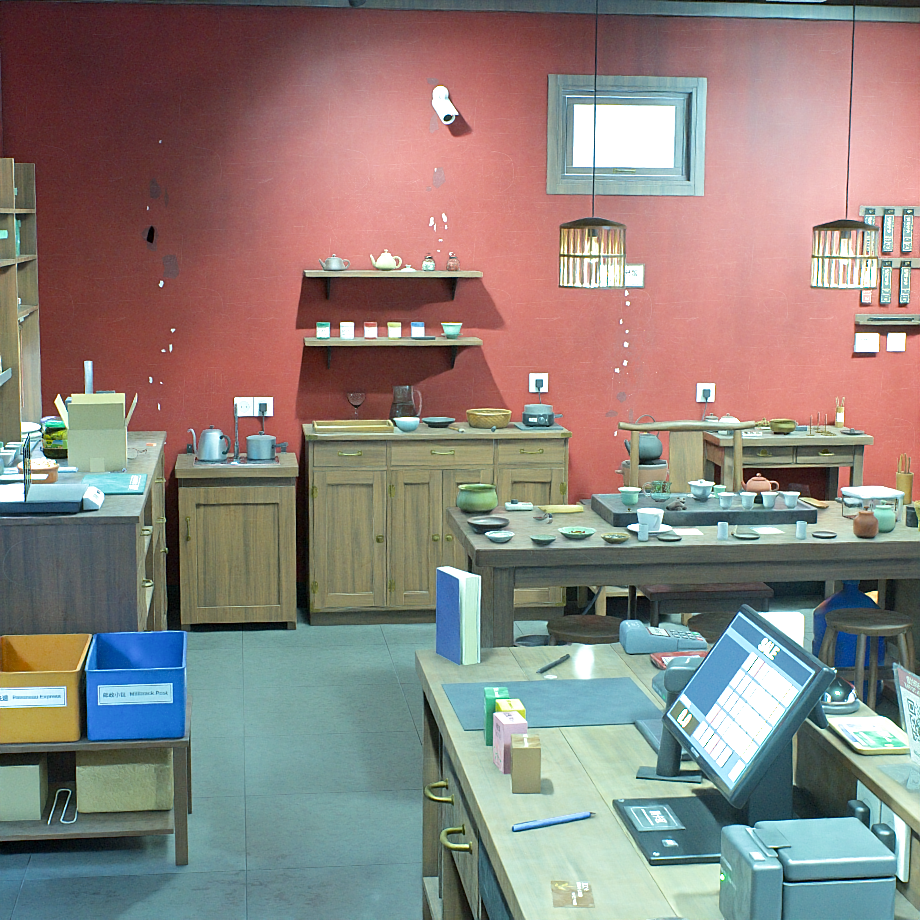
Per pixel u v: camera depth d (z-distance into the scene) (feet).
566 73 24.514
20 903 14.280
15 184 21.690
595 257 18.350
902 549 18.339
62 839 15.753
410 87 24.236
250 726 19.289
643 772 8.800
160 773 15.496
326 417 24.771
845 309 25.623
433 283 24.698
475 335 24.897
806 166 25.211
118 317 24.145
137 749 15.433
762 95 24.960
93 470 18.926
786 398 25.701
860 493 19.602
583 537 18.220
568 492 25.445
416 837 15.888
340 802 16.819
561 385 25.187
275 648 22.764
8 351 19.927
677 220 25.061
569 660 11.060
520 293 24.898
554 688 10.366
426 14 24.115
